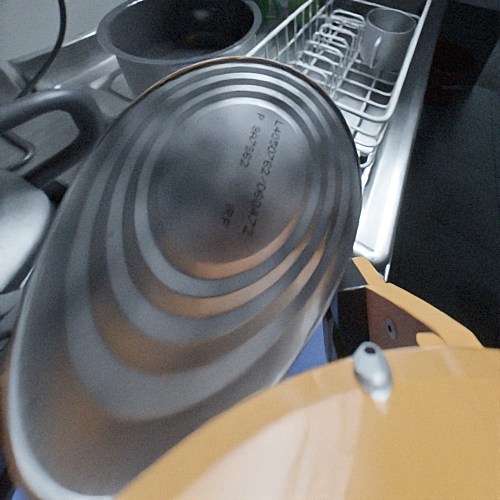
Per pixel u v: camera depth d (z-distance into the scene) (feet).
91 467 0.219
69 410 0.223
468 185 4.140
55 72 1.588
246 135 0.310
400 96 1.728
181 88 0.324
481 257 3.524
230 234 0.263
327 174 0.309
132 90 1.484
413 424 0.170
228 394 0.230
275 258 0.262
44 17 1.549
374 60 1.744
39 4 1.519
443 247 3.531
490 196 4.058
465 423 0.175
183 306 0.240
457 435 0.171
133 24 1.657
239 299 0.246
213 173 0.285
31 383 0.226
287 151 0.311
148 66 1.306
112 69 1.734
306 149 0.317
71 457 0.219
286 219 0.278
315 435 0.164
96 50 1.720
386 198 1.246
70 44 1.598
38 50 1.536
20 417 0.223
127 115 0.298
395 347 0.271
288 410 0.171
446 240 3.588
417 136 4.709
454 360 0.198
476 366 0.198
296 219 0.281
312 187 0.299
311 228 0.280
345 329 0.285
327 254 0.272
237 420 0.173
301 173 0.302
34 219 0.994
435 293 3.237
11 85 1.488
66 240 0.247
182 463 0.168
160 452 0.222
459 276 3.367
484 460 0.169
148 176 0.274
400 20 1.856
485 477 0.165
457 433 0.172
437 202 3.912
